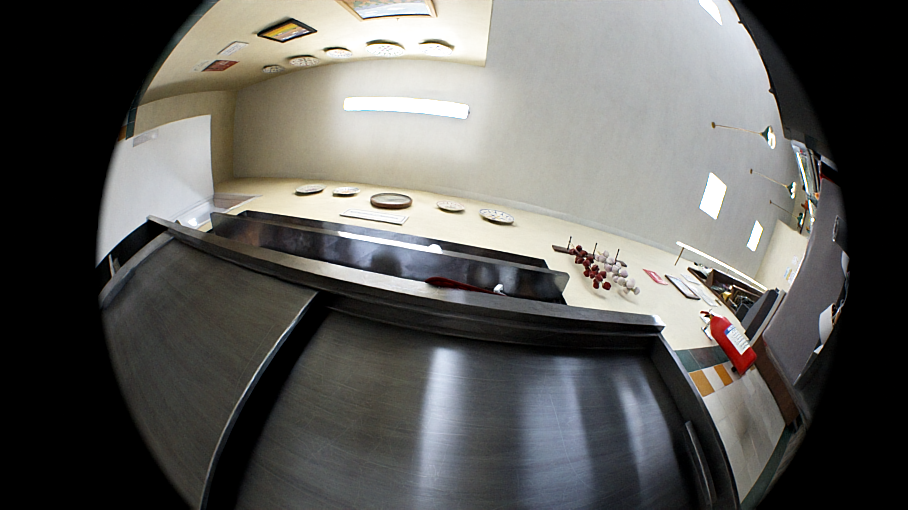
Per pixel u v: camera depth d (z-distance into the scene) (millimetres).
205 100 887
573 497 163
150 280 144
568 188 2218
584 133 1925
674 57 1230
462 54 1402
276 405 191
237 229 849
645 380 346
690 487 113
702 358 708
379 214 1441
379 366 307
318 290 356
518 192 2263
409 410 257
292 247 904
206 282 256
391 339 358
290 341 288
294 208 1329
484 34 996
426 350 356
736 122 1379
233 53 495
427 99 1818
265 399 189
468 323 393
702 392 523
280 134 1851
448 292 390
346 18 697
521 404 295
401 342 358
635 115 1751
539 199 2290
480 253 1317
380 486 157
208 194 1240
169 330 127
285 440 158
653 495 133
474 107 1861
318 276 354
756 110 1051
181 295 194
